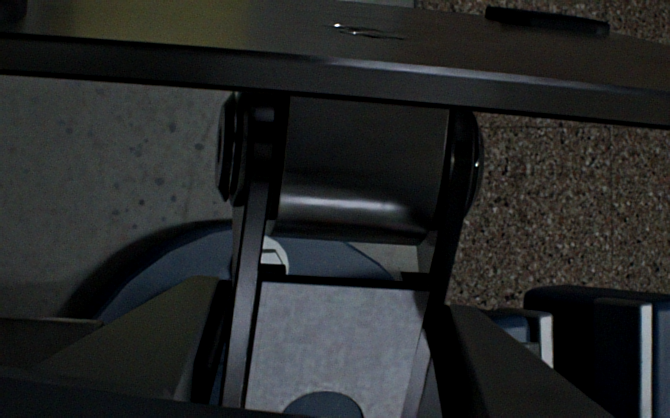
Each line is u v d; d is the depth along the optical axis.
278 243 0.431
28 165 0.407
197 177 0.435
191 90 0.434
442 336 0.168
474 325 0.170
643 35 1.696
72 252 0.414
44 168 0.409
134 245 0.425
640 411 0.381
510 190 1.592
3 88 0.402
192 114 0.434
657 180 1.710
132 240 0.424
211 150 0.438
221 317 0.165
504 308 0.378
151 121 0.427
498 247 1.585
